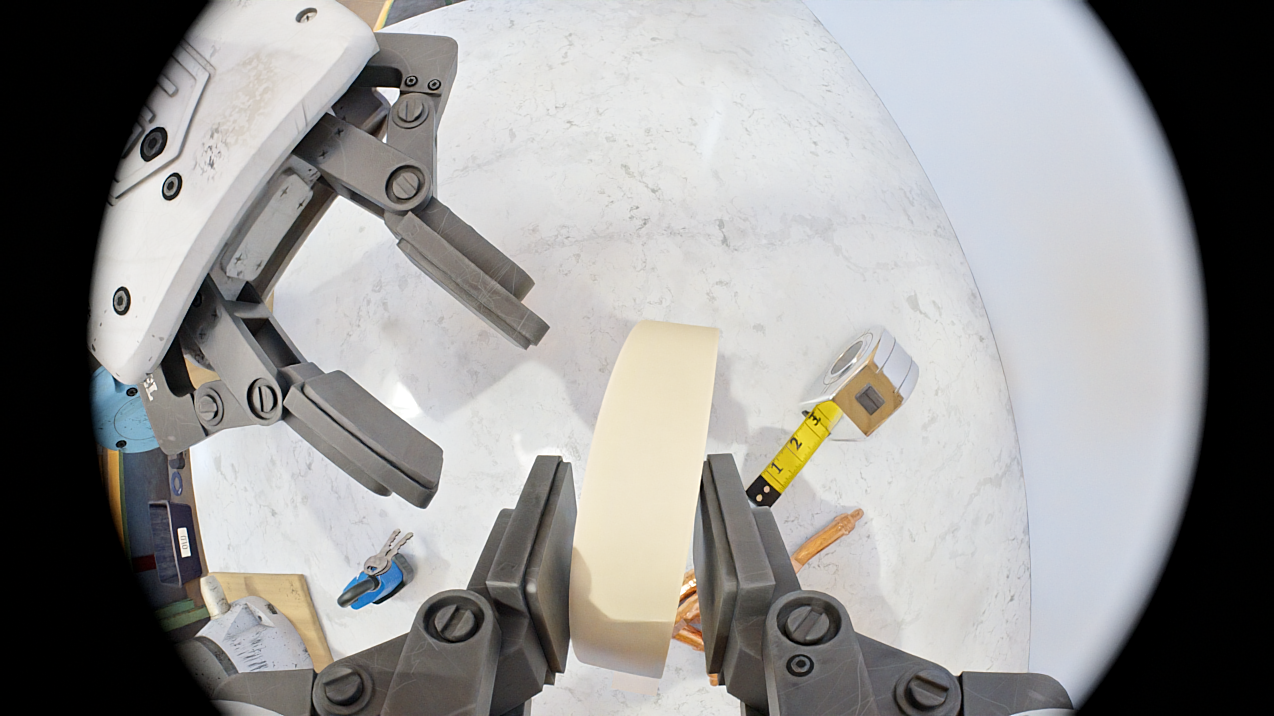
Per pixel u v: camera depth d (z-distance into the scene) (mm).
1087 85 167
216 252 51
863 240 388
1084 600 227
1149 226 156
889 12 352
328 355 320
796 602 51
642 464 72
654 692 140
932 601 308
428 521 298
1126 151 157
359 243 347
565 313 346
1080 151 202
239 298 76
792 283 369
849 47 458
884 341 274
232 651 166
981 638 297
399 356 326
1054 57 185
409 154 79
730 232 375
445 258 78
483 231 358
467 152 377
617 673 144
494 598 52
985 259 369
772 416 340
